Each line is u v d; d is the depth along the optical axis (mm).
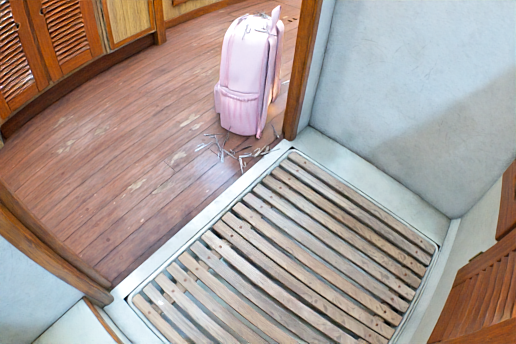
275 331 607
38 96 1000
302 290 679
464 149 661
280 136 1015
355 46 731
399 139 815
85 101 1099
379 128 846
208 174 895
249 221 799
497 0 364
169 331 585
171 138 981
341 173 922
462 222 744
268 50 805
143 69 1254
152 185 854
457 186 740
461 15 462
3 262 283
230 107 903
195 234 766
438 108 660
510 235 379
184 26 1568
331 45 783
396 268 717
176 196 838
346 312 643
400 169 876
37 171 846
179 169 899
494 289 330
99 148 934
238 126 957
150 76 1216
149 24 1258
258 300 657
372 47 697
